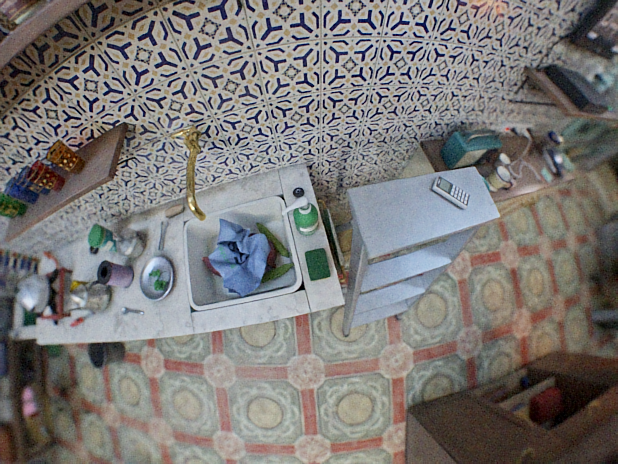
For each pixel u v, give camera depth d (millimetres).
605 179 1670
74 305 649
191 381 1293
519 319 1281
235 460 1083
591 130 684
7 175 298
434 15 293
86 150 371
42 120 257
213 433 1159
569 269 1347
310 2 268
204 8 234
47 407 809
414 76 472
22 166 310
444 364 1251
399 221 449
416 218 449
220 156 638
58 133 308
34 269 715
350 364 1310
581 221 1493
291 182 764
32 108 221
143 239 705
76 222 647
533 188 700
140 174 578
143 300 653
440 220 445
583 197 1590
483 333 1288
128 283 660
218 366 1332
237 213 766
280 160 745
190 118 463
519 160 750
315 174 888
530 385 981
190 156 472
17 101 190
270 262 783
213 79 384
